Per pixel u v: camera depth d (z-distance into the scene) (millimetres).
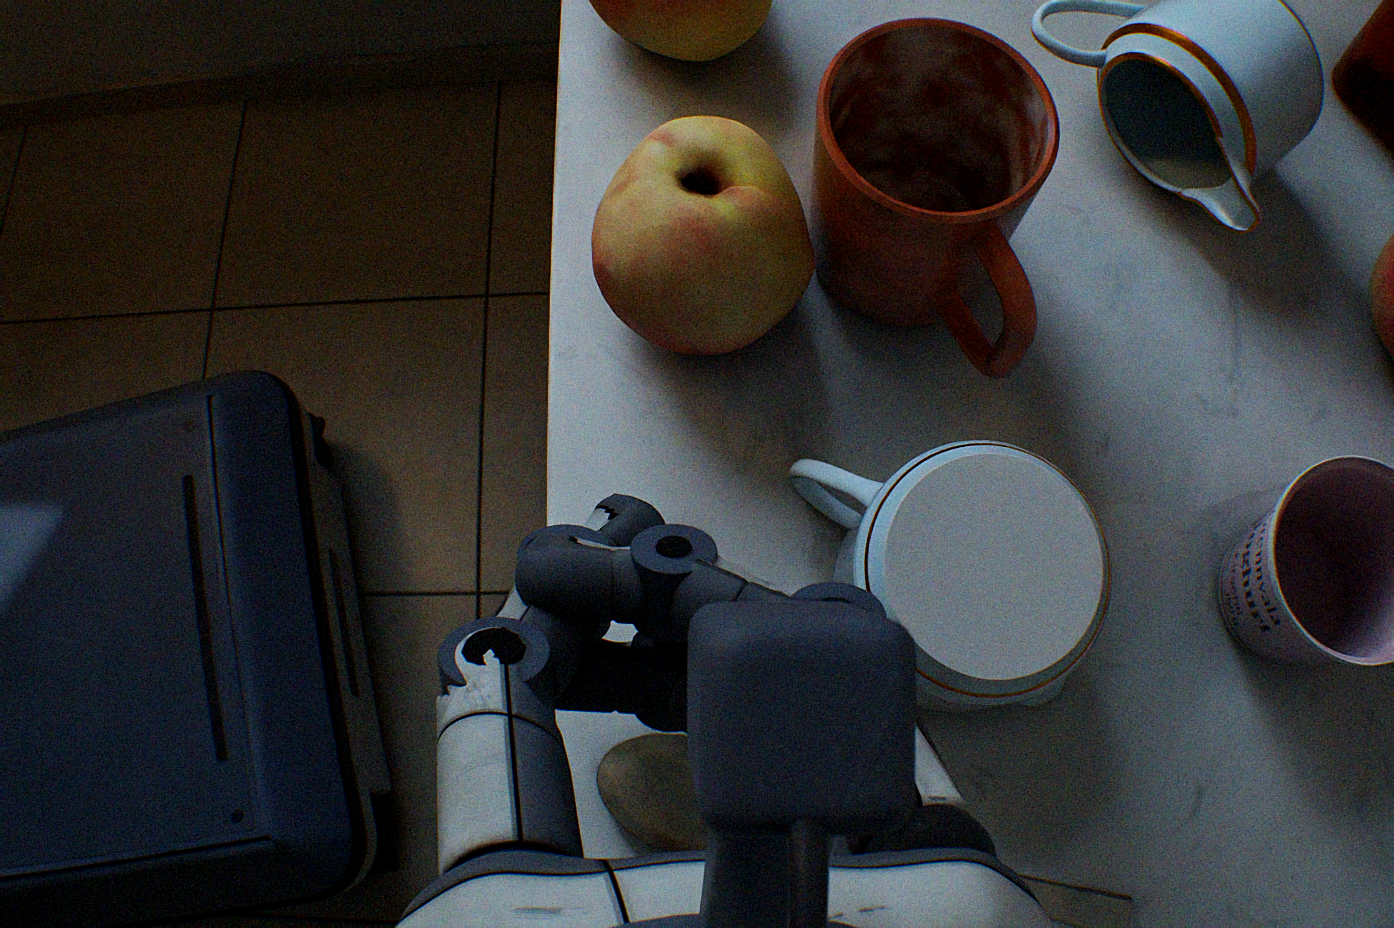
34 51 1196
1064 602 337
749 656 88
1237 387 441
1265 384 442
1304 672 404
